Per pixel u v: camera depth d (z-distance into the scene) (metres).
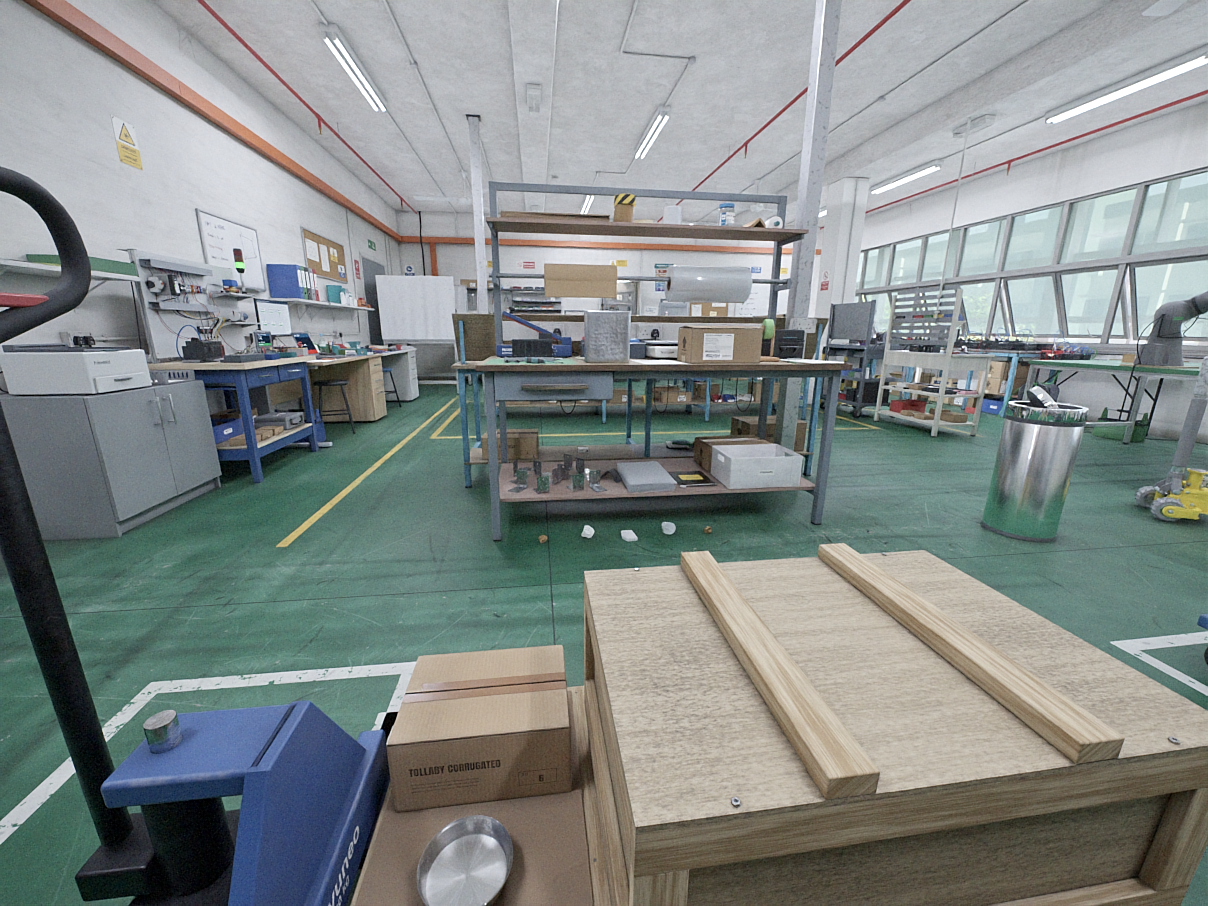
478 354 3.055
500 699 0.935
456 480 3.248
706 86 4.299
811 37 3.562
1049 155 5.802
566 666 1.454
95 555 2.133
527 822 0.856
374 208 7.665
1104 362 3.888
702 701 0.626
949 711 0.611
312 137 5.489
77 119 2.644
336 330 6.087
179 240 3.406
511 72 4.087
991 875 0.595
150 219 3.148
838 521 2.587
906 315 5.043
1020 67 3.730
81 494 2.249
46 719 1.233
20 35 2.345
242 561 2.093
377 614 1.712
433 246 9.015
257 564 2.067
